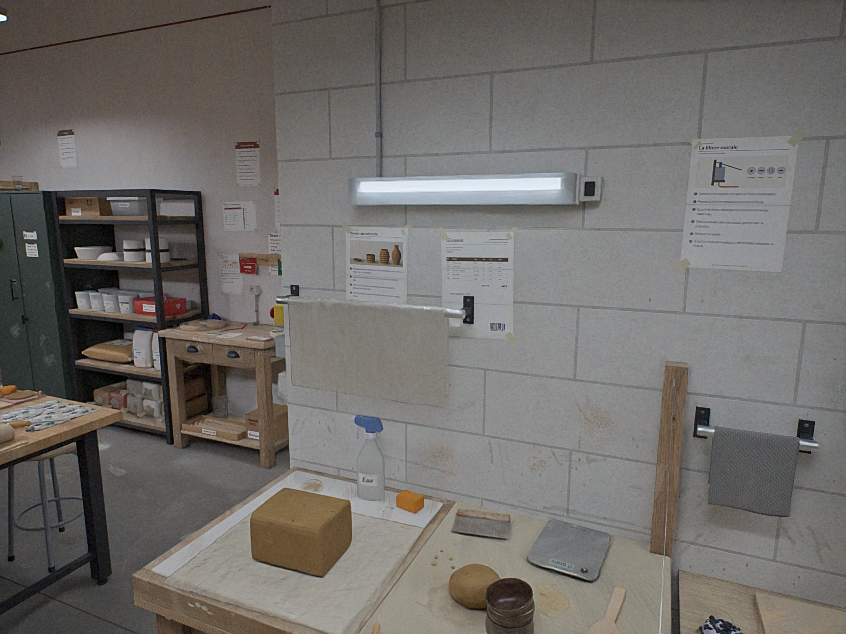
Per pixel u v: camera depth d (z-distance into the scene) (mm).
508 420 1586
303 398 1867
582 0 1335
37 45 4517
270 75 3687
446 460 1687
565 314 1472
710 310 1333
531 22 1389
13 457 2000
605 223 1396
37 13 4458
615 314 1422
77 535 2868
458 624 1178
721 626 1220
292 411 1895
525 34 1399
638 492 1471
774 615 1268
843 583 1314
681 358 1376
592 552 1402
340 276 1732
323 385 1713
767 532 1362
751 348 1311
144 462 3714
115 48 4189
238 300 4107
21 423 2181
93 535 2425
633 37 1305
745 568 1395
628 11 1300
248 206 3931
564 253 1448
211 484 3415
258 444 3668
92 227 4401
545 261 1471
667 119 1304
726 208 1285
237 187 3944
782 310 1274
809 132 1200
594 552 1402
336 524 1369
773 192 1243
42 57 4516
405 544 1461
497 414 1596
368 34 1566
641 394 1428
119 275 4569
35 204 4083
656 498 1404
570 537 1467
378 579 1320
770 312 1284
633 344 1416
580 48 1354
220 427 3867
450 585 1242
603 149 1370
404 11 1514
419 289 1631
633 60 1312
